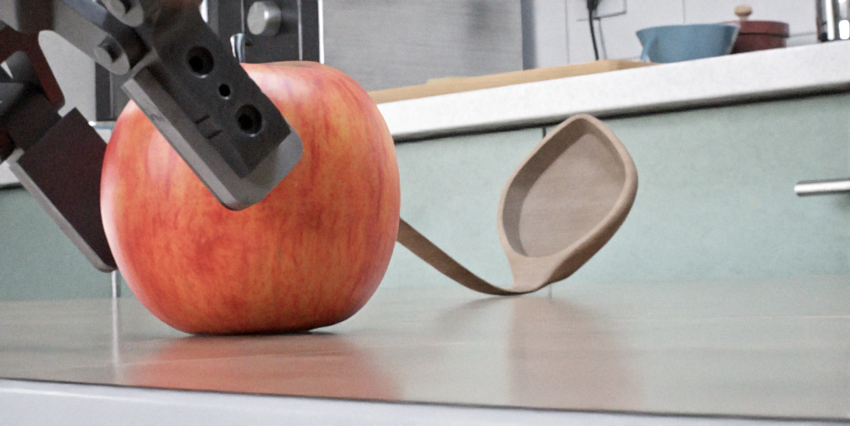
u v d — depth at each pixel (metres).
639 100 1.417
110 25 0.363
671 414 0.162
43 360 0.304
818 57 1.284
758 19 1.925
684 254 1.433
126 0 0.348
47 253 2.203
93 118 2.488
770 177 1.368
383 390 0.204
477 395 0.191
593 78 1.454
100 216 0.440
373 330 0.416
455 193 1.638
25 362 0.298
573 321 0.432
